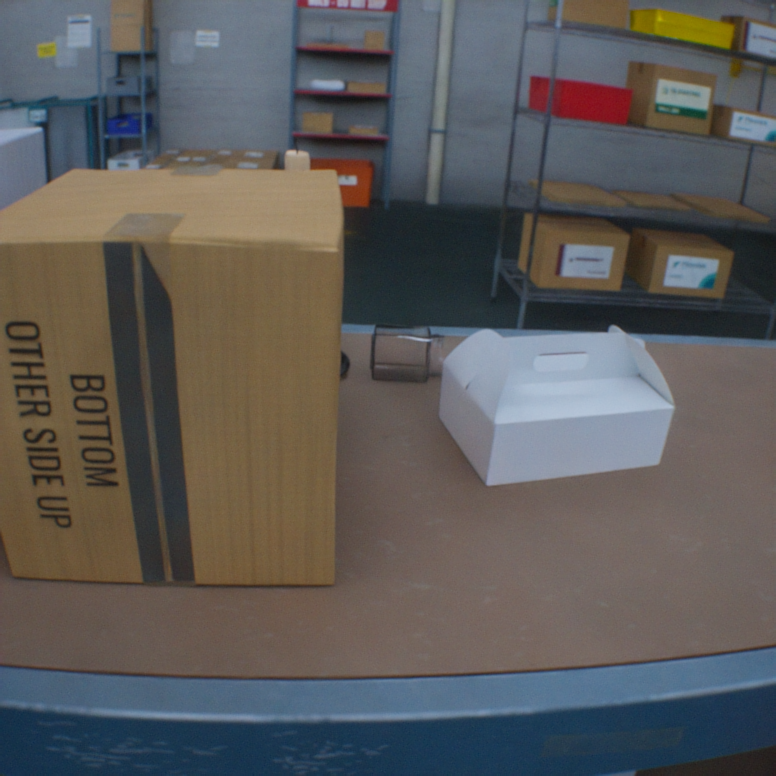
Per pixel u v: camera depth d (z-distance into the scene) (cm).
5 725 48.0
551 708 51.2
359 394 96.0
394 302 396.7
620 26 317.5
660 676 54.0
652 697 52.1
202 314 49.7
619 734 53.6
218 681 51.7
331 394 53.7
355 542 67.9
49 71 573.4
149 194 59.4
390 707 50.7
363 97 612.8
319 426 54.7
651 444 81.9
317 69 598.3
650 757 55.8
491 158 646.5
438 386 99.6
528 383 83.0
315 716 49.5
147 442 53.7
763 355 119.4
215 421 53.4
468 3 581.7
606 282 359.3
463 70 608.4
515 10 586.8
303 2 534.0
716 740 56.0
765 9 592.4
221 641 55.3
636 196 360.2
